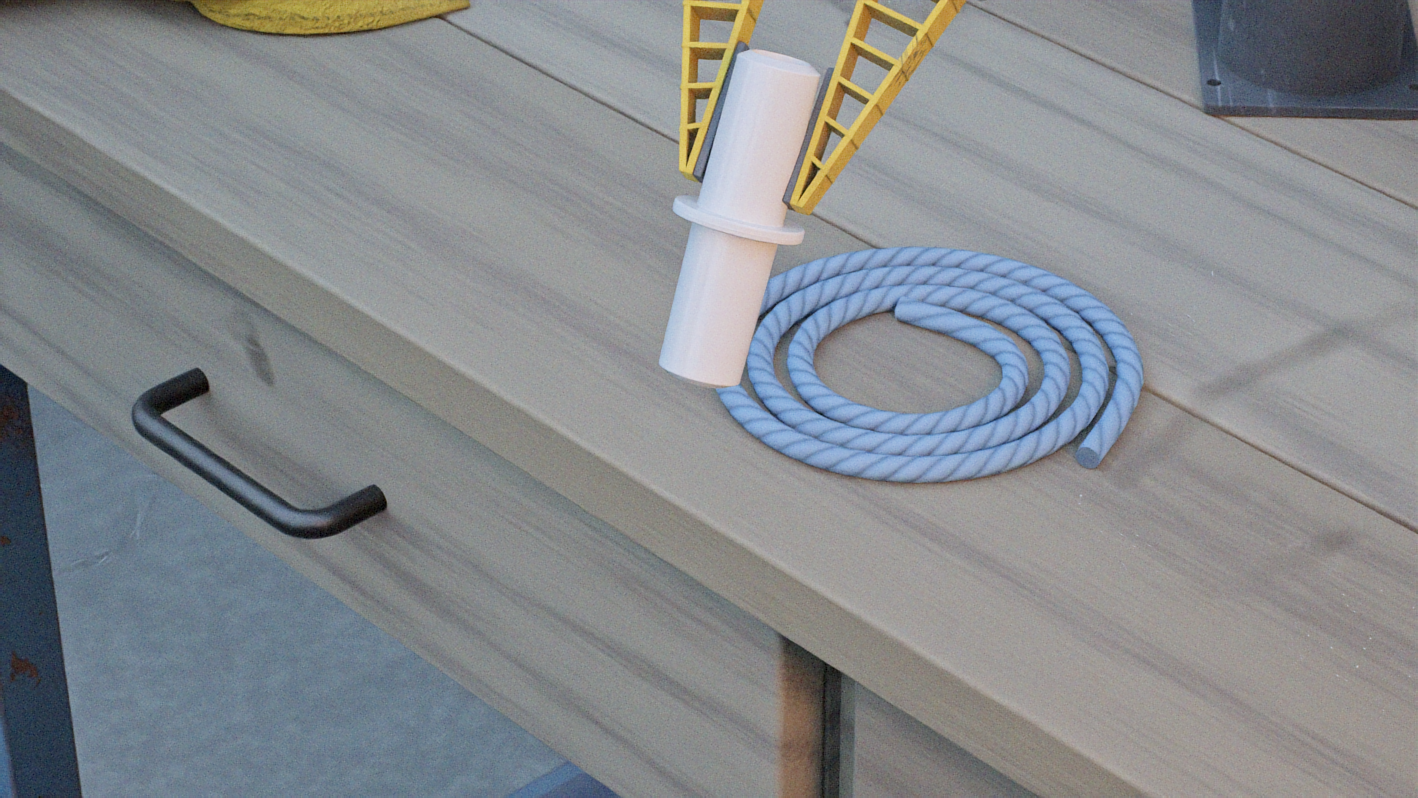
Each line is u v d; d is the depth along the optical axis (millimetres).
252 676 2294
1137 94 1269
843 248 1184
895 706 1045
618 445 1090
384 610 1248
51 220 1319
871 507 1062
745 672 1096
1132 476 1075
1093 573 1034
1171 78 1279
